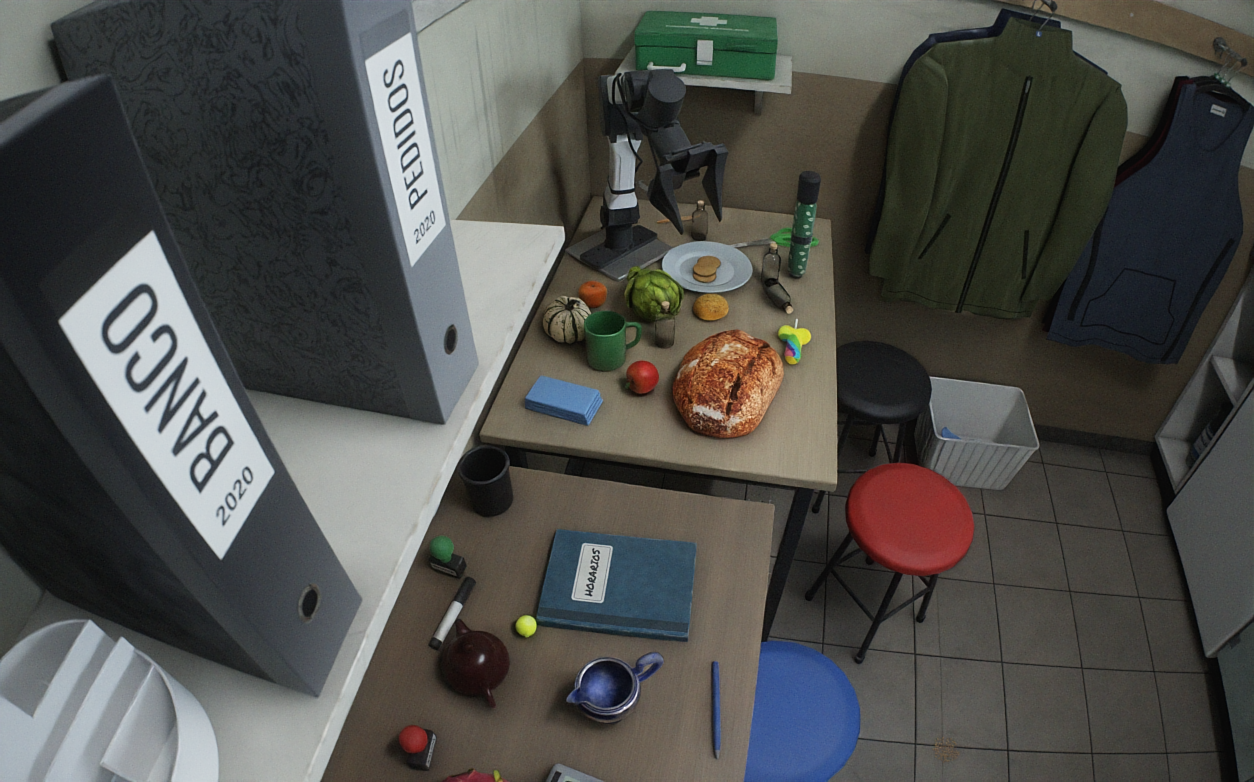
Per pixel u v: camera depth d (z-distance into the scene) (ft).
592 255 5.380
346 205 1.295
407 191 1.334
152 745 1.095
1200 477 5.670
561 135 5.161
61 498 0.869
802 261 5.076
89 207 0.617
